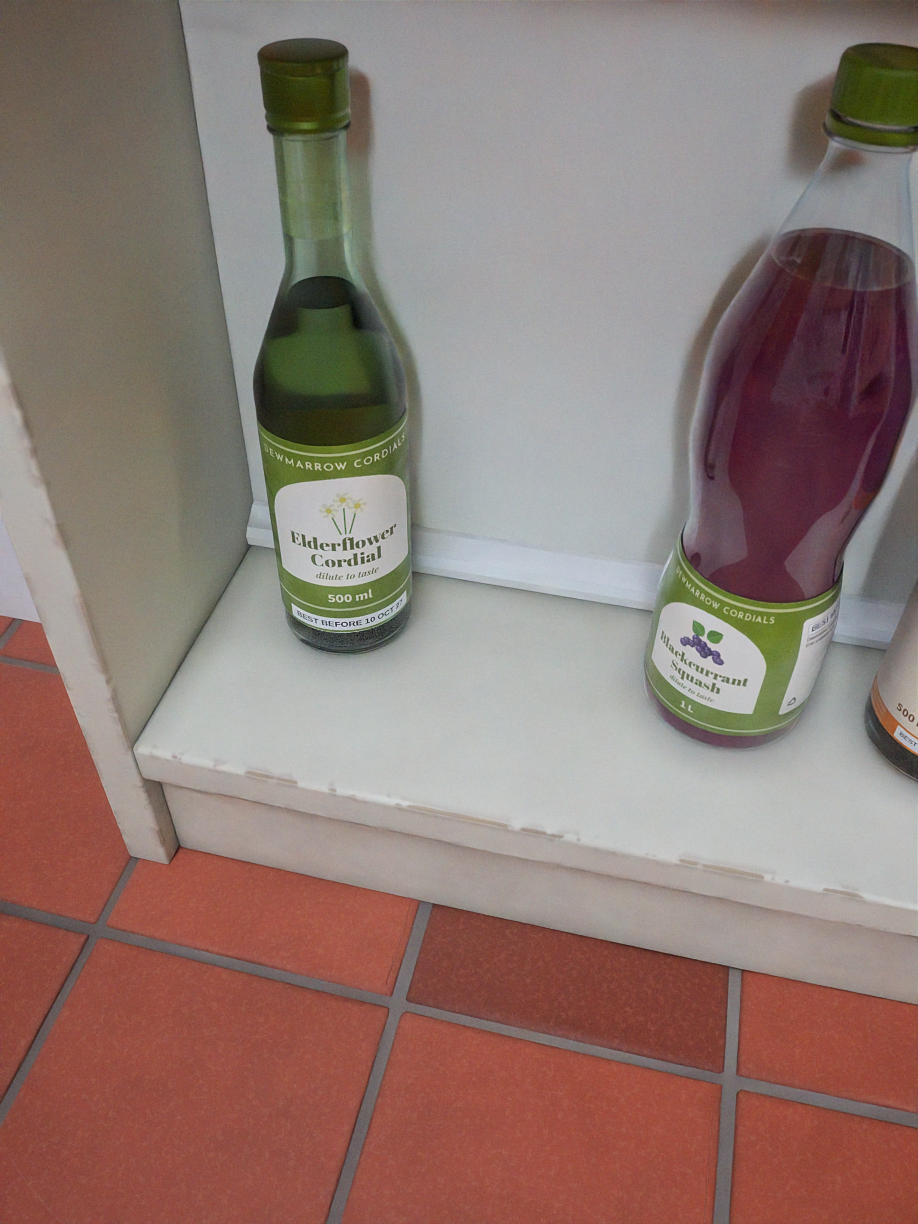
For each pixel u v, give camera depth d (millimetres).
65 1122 443
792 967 485
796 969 485
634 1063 467
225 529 537
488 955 504
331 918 517
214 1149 436
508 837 445
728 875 426
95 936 511
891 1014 481
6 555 632
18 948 503
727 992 490
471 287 453
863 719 484
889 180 382
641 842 434
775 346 342
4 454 359
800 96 369
